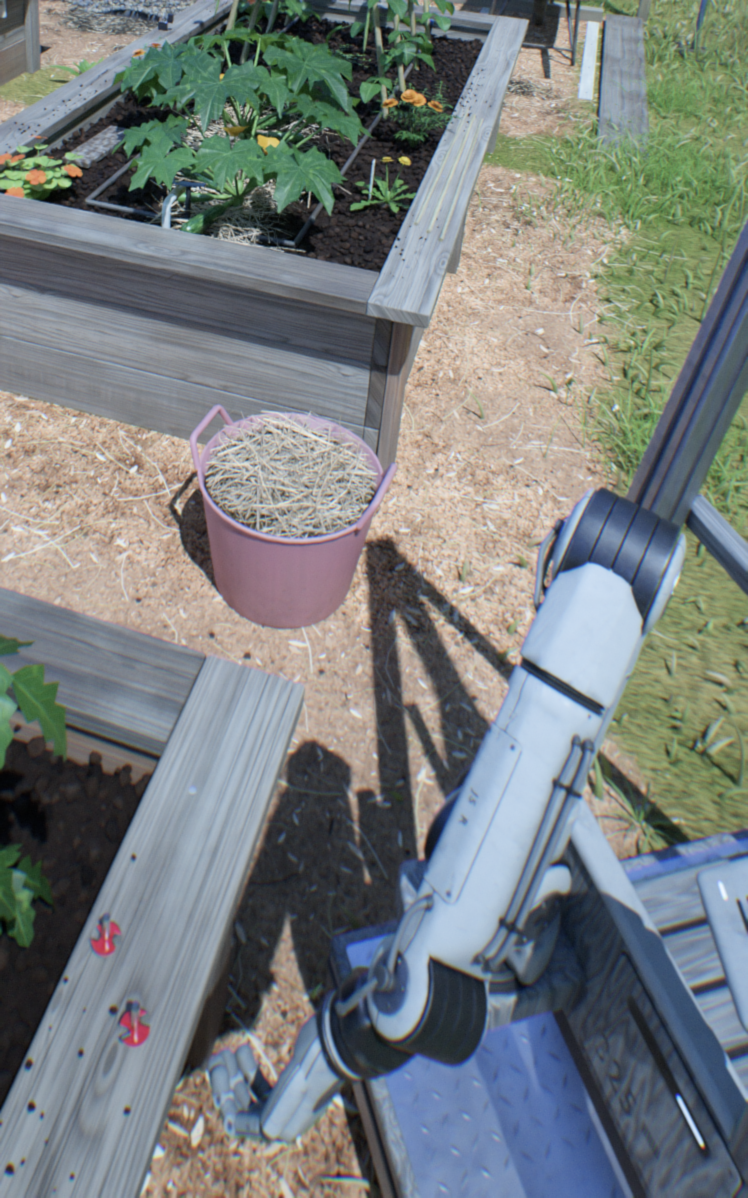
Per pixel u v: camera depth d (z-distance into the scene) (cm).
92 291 261.2
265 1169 135.2
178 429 268.7
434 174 292.2
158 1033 99.3
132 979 103.4
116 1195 88.3
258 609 213.4
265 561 204.8
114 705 131.5
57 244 247.7
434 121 325.8
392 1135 125.8
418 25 457.5
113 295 259.6
